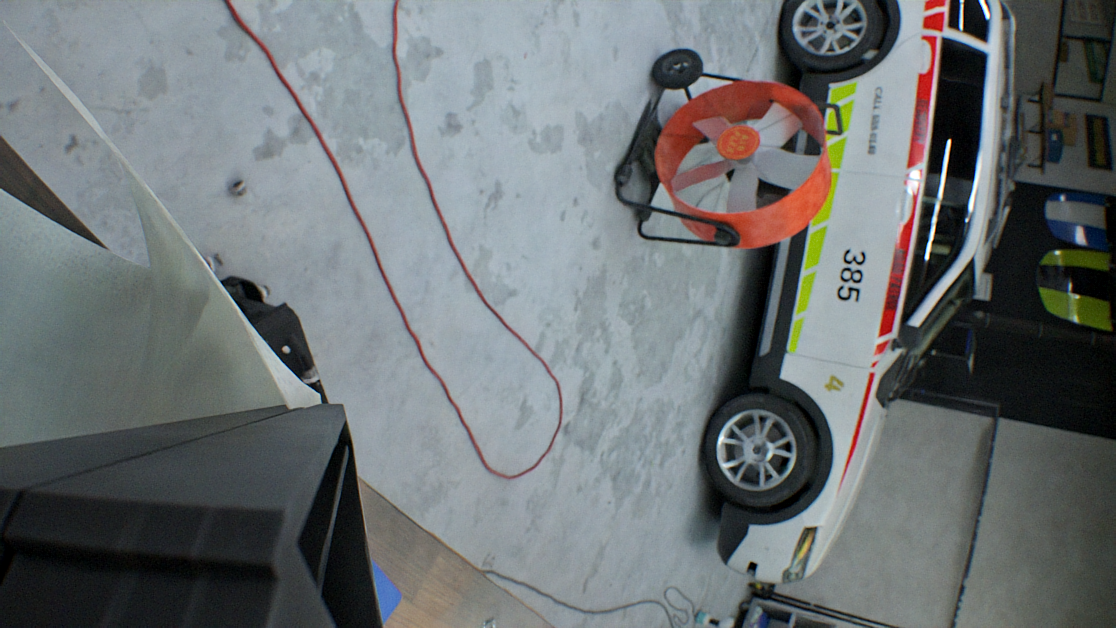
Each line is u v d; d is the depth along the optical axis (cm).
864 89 385.4
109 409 25.1
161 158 117.8
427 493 202.0
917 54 371.6
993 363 723.4
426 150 178.4
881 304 368.2
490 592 59.4
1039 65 904.9
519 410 237.0
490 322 214.9
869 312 371.1
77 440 7.8
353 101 154.8
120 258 28.1
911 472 686.2
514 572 252.4
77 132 102.7
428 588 51.7
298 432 9.4
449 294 196.3
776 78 430.1
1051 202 811.7
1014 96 960.3
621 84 259.0
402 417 187.8
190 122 121.4
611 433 302.2
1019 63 921.8
